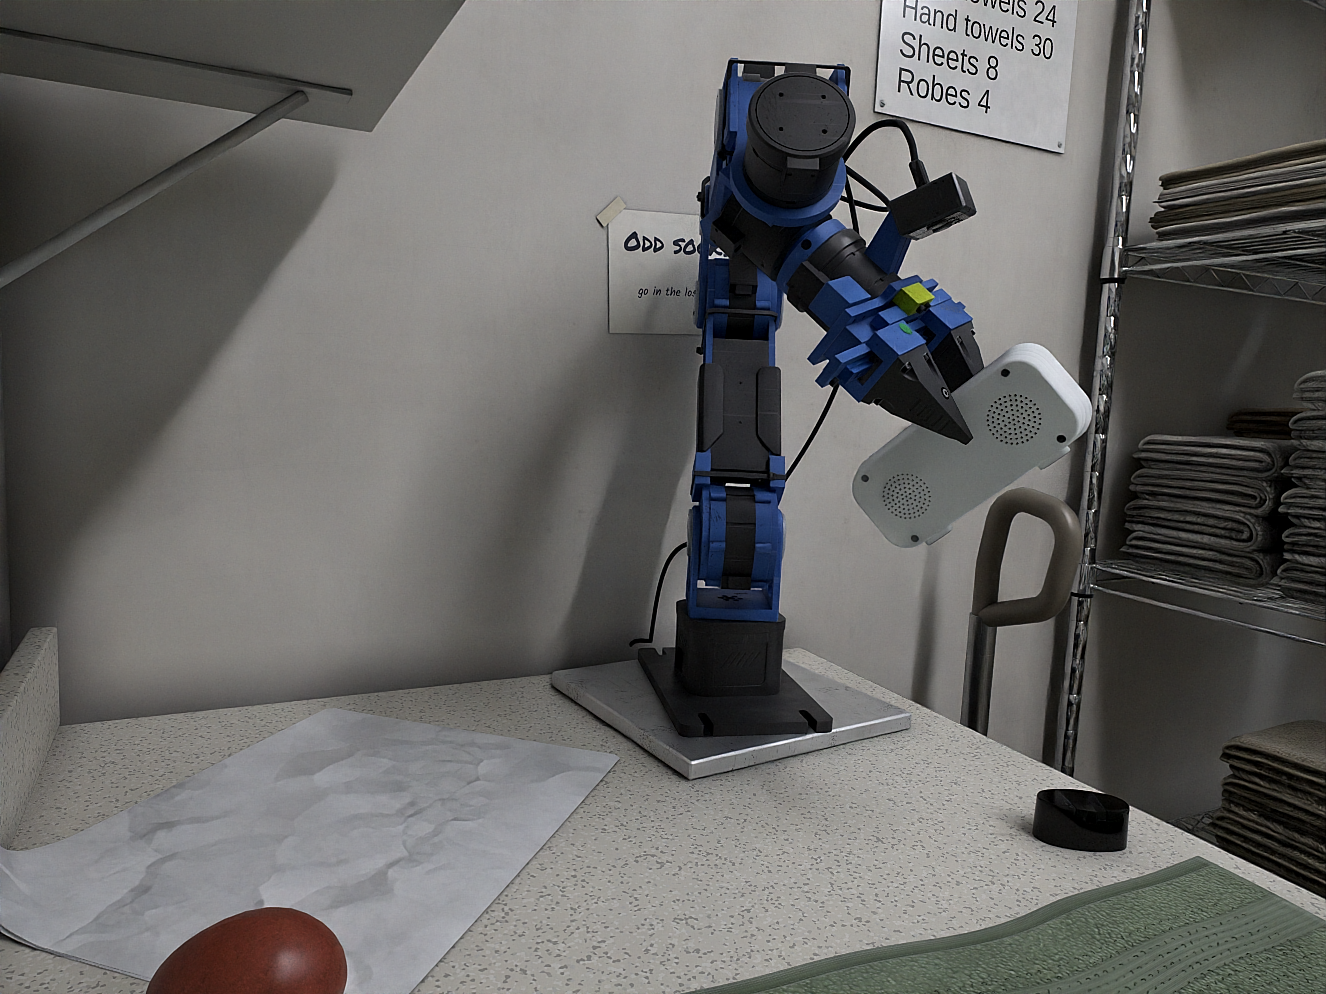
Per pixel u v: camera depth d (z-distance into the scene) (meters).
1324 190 0.984
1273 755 1.054
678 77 0.908
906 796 0.663
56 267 0.698
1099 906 0.520
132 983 0.425
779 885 0.536
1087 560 1.205
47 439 0.709
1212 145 1.280
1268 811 1.063
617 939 0.476
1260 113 1.319
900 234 0.564
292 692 0.813
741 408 0.808
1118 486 1.278
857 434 1.062
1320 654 1.564
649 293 0.920
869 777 0.693
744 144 0.574
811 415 1.029
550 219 0.867
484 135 0.830
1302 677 1.548
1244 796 1.087
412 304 0.820
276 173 0.758
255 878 0.515
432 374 0.835
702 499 0.777
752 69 0.646
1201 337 1.320
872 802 0.651
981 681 1.056
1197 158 1.270
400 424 0.828
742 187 0.563
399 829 0.578
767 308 0.829
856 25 0.994
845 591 1.082
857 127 1.011
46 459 0.710
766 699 0.782
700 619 0.783
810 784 0.676
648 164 0.905
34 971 0.430
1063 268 1.179
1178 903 0.528
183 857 0.533
